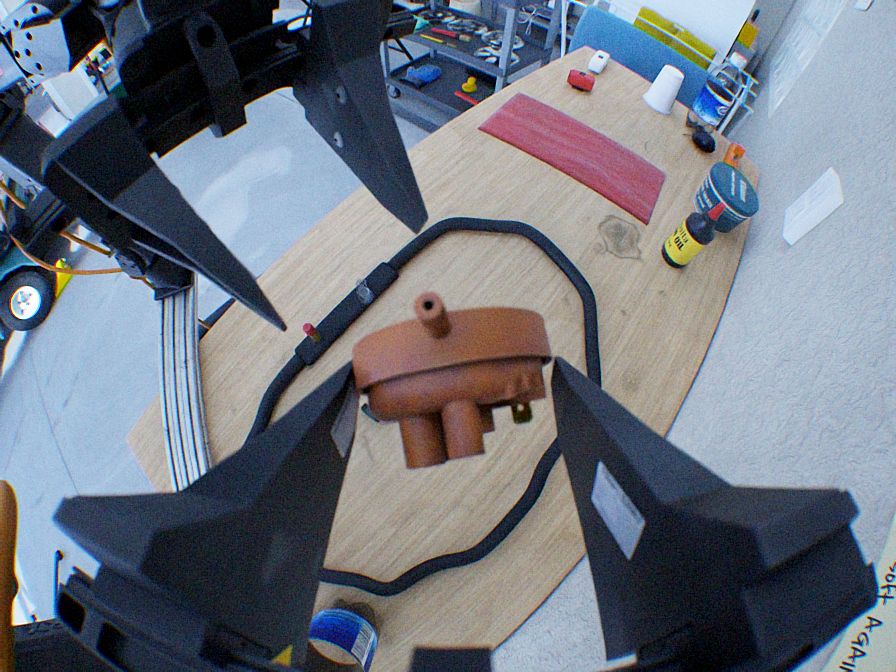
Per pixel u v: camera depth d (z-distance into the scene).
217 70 0.075
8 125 0.111
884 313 0.117
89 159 0.053
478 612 0.322
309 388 0.397
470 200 0.478
